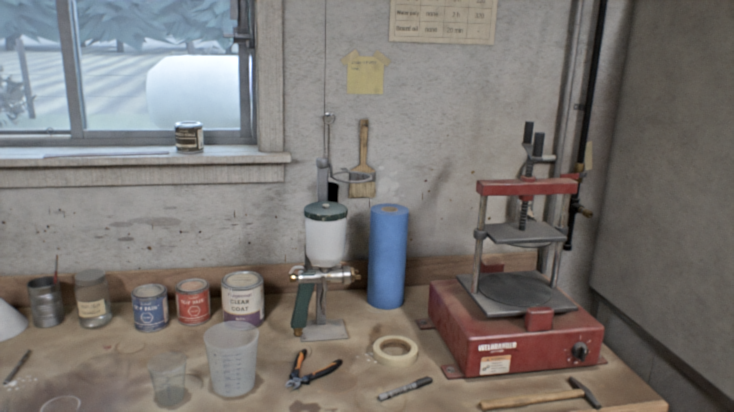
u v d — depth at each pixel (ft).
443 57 5.119
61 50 4.767
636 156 5.341
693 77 4.608
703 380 4.583
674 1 4.786
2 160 4.515
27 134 5.003
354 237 5.489
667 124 4.922
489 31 5.118
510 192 4.244
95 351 4.399
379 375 4.245
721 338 4.393
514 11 5.117
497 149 5.501
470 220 5.681
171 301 5.220
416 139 5.308
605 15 5.169
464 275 4.827
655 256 5.119
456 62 5.157
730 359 4.310
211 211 5.134
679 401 7.056
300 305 4.513
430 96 5.207
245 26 5.001
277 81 4.856
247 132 5.289
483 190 4.195
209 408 3.812
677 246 4.844
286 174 5.166
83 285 4.589
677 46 4.772
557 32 5.257
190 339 4.620
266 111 4.916
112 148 4.974
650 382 6.854
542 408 3.933
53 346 4.439
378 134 5.221
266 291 5.417
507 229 4.441
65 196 4.841
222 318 4.962
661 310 5.057
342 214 4.258
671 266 4.921
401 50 5.026
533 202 5.571
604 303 5.965
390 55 5.020
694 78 4.597
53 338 4.548
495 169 5.563
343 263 5.486
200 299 4.786
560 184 4.307
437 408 3.900
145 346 4.496
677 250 4.845
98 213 4.940
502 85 5.311
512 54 5.237
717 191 4.400
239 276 4.890
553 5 5.171
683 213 4.765
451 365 4.356
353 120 5.134
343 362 4.391
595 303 6.171
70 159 4.617
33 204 4.808
